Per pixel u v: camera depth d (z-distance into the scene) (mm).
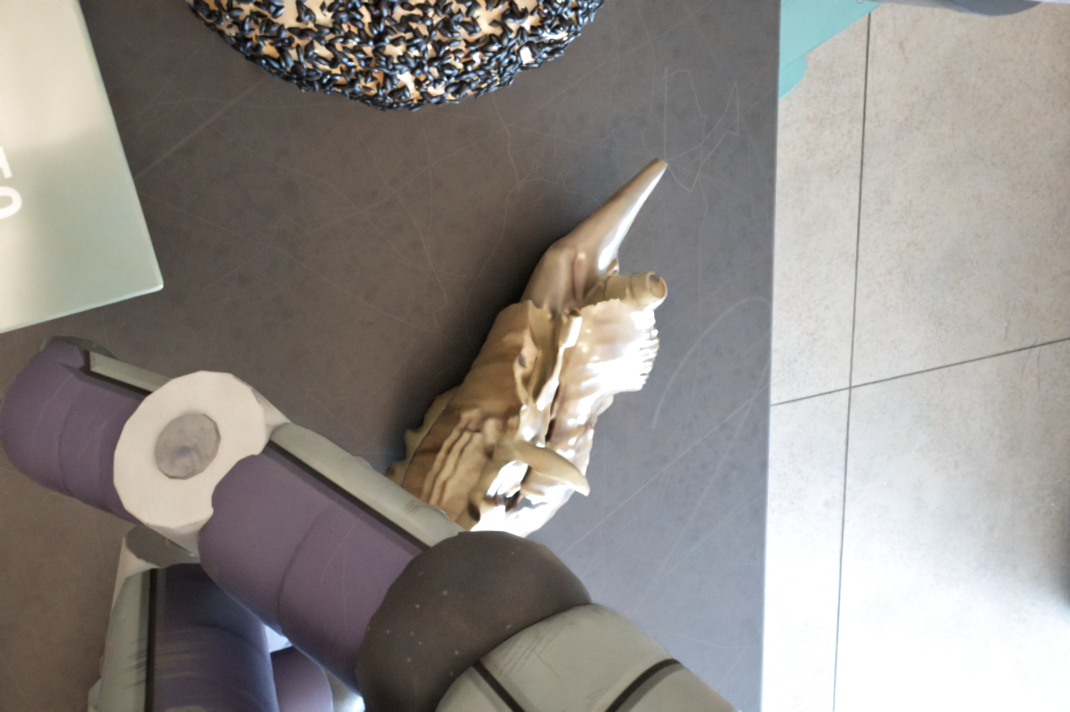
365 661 104
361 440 280
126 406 125
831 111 1379
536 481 261
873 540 1619
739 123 292
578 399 264
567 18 234
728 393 317
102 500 127
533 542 111
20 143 186
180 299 253
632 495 315
